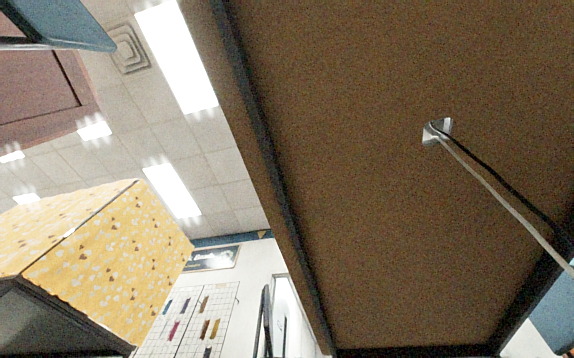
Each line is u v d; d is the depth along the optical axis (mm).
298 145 518
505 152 500
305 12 375
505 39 382
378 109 461
